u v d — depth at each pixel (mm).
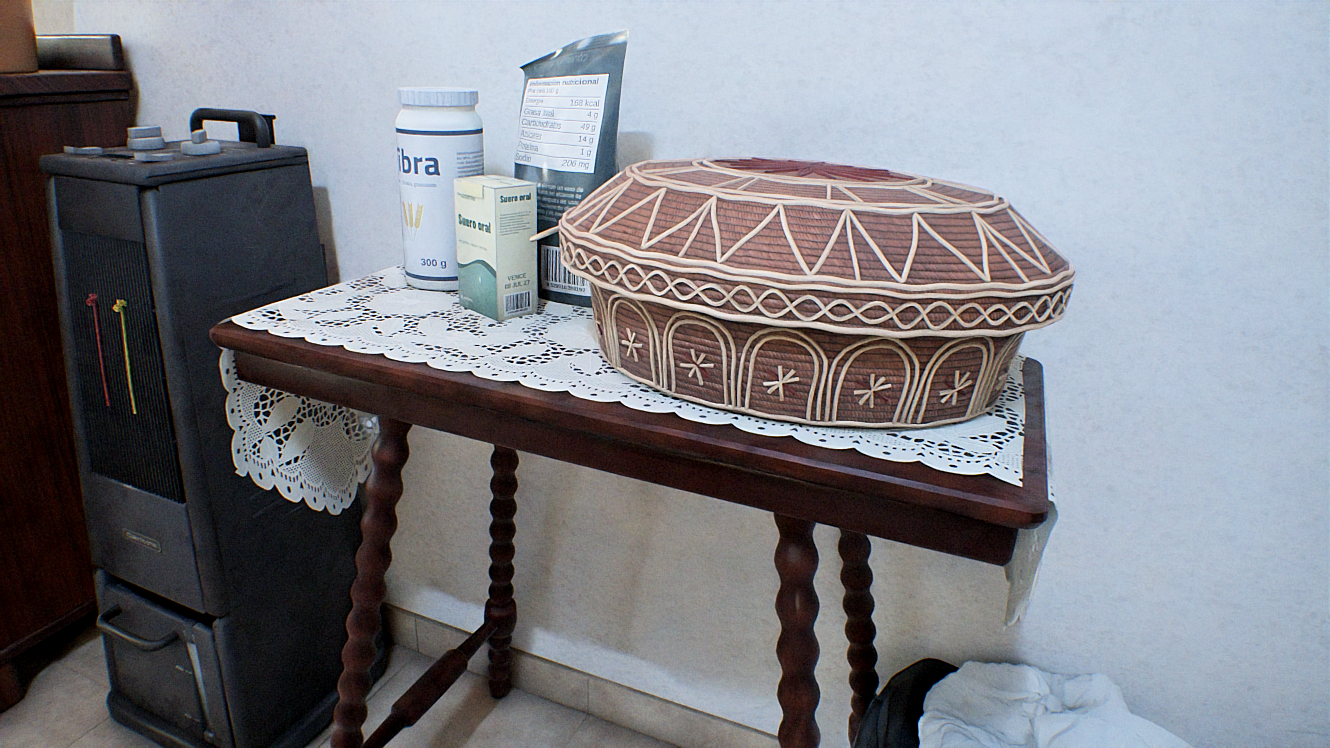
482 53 923
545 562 1135
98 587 1044
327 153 1055
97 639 1269
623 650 1132
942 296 507
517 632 1202
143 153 898
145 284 853
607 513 1065
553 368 661
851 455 539
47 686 1166
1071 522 835
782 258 521
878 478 515
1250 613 792
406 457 745
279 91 1054
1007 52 722
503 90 928
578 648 1164
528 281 775
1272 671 801
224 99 1095
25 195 1035
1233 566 785
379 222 1058
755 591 1015
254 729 1018
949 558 901
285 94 1052
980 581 895
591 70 756
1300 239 678
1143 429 779
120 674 1082
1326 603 761
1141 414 775
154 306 893
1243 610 794
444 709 1182
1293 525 751
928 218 529
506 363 667
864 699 910
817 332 539
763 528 981
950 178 776
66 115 1064
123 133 1144
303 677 1090
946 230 528
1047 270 542
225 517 946
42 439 1112
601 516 1070
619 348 637
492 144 956
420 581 1249
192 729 1045
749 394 573
